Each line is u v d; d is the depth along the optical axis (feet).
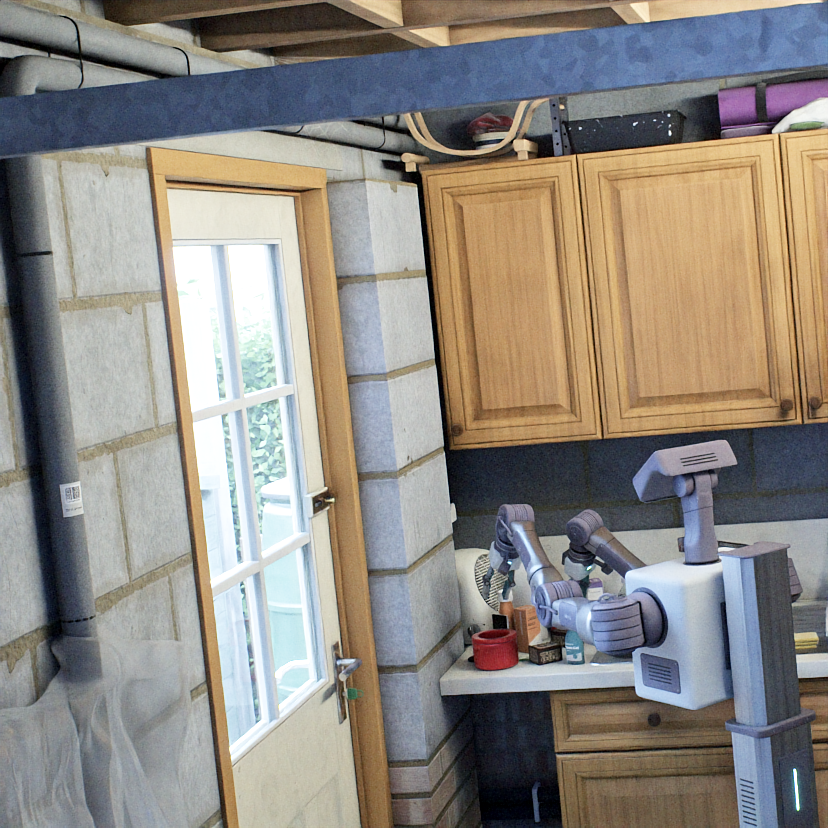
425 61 4.832
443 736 12.430
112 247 8.221
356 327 11.715
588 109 13.865
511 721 14.480
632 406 13.013
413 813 11.987
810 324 12.693
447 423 13.244
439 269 13.126
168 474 8.668
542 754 14.462
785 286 12.704
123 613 8.014
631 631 10.357
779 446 13.871
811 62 4.653
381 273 11.801
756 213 12.701
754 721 10.334
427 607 12.277
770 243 12.684
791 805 10.383
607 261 12.902
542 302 13.025
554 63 4.771
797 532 13.875
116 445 8.087
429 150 14.119
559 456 14.186
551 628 13.471
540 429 13.115
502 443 13.182
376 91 4.864
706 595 10.456
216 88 4.943
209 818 8.834
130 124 4.997
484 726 14.524
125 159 8.456
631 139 12.881
